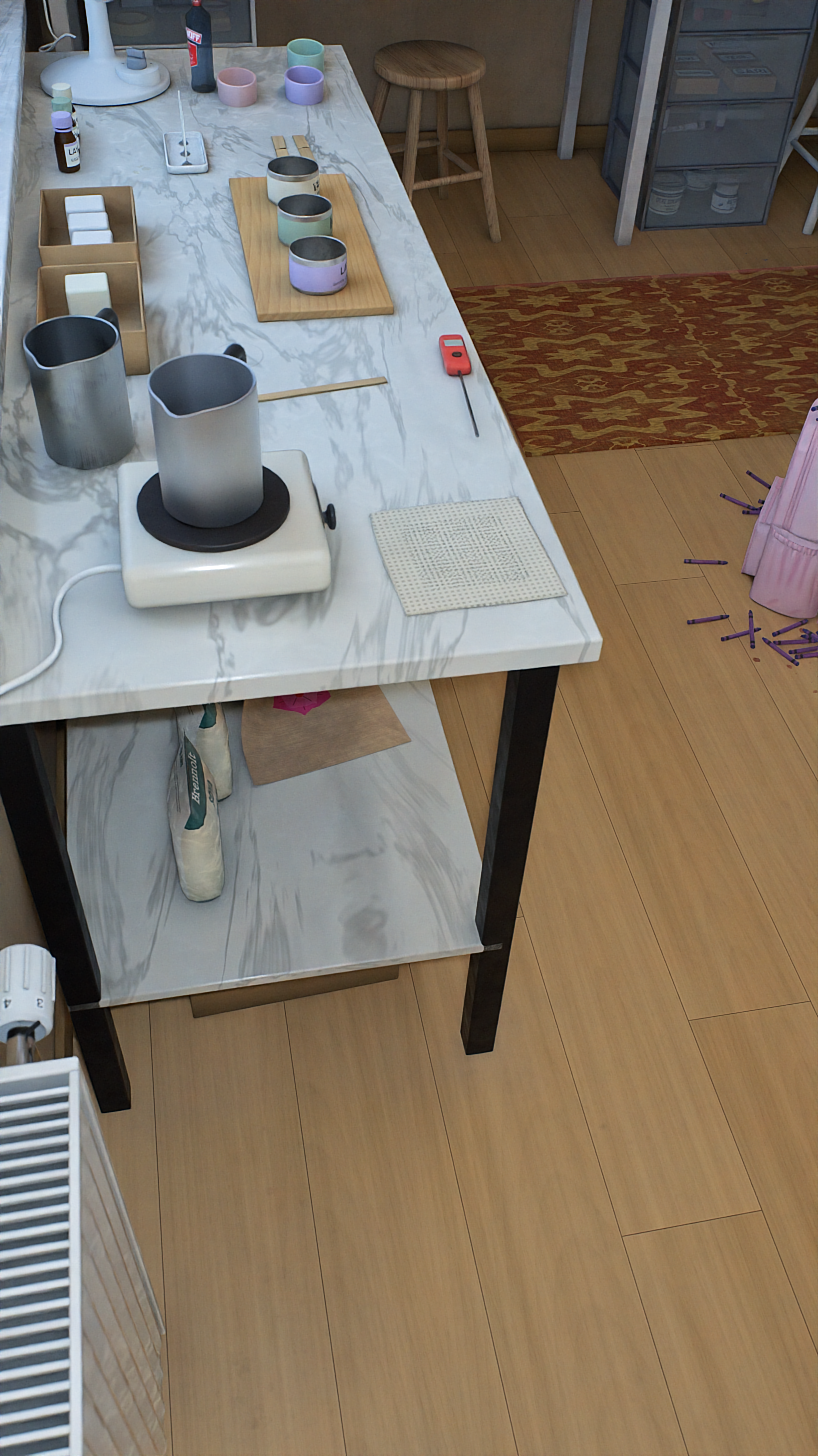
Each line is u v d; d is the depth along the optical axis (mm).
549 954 1835
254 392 1061
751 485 2691
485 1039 1689
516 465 1318
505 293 3238
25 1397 755
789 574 2306
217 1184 1576
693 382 2971
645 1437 1394
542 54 3721
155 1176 1580
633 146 3275
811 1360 1458
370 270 1587
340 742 1734
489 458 1325
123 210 1656
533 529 1238
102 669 1079
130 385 1398
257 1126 1632
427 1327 1466
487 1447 1381
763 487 2688
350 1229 1543
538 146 3907
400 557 1198
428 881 1574
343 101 2016
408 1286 1498
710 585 2448
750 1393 1430
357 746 1730
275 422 1357
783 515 2269
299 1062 1698
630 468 2718
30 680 1066
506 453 1333
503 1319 1476
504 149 3893
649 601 2407
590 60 3761
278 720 1758
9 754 1120
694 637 2339
